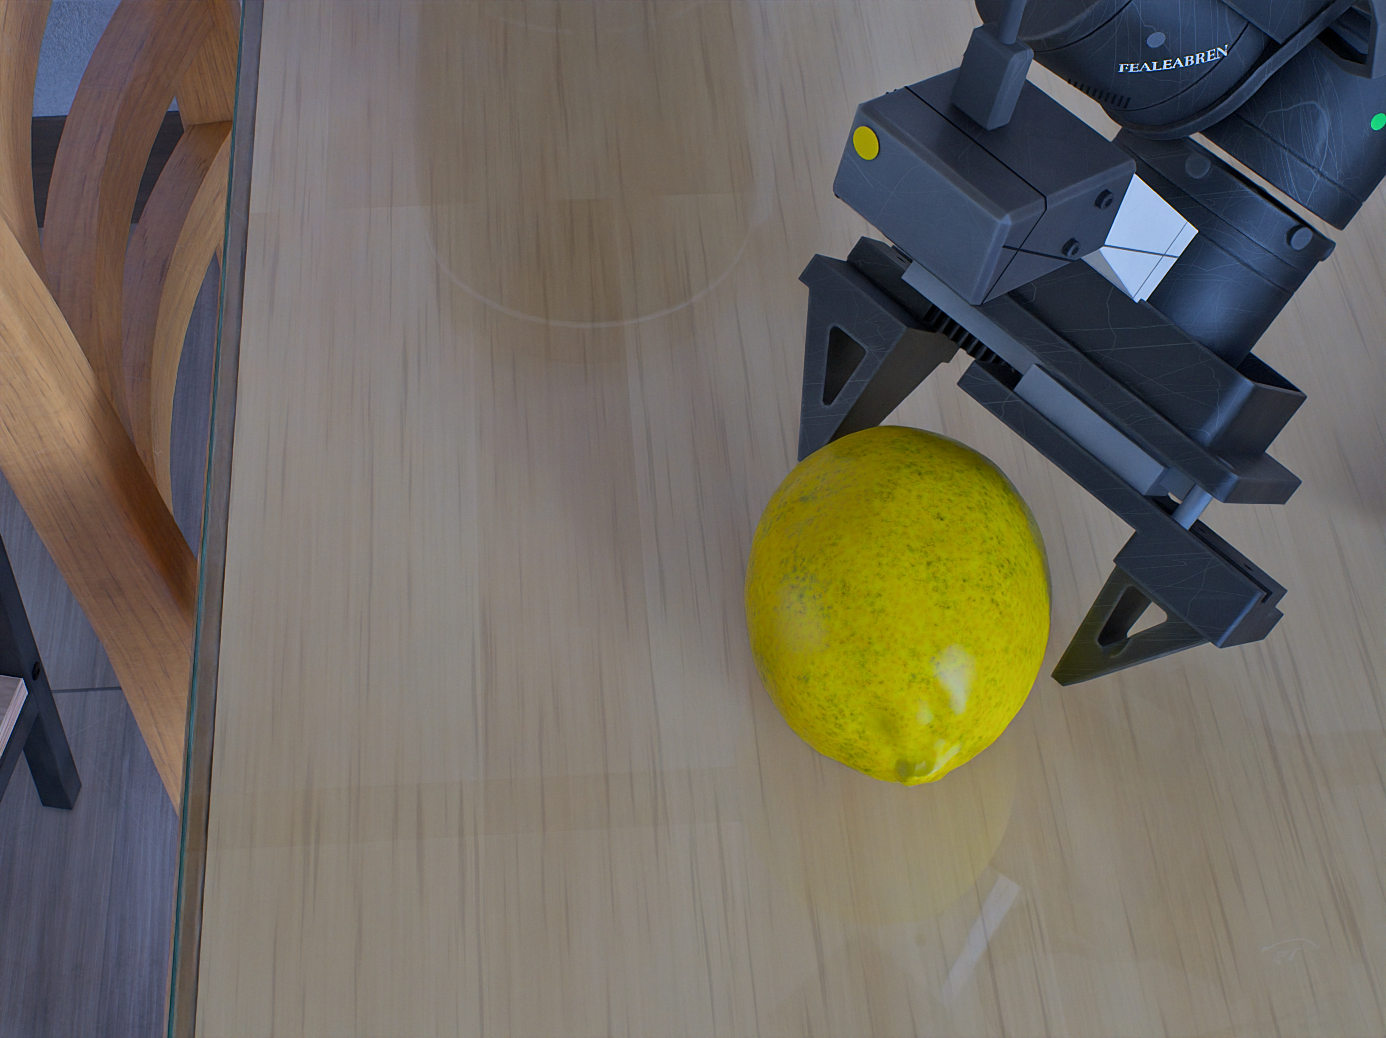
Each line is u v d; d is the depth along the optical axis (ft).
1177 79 1.674
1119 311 1.780
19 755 4.422
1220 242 1.766
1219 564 1.734
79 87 3.022
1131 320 1.776
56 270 2.798
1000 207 1.462
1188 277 1.776
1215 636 1.736
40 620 5.080
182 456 5.395
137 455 2.367
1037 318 1.801
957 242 1.492
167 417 3.139
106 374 2.681
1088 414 1.787
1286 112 1.736
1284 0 1.633
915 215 1.511
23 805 4.769
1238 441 1.817
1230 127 1.750
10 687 4.391
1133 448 1.771
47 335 2.145
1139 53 1.651
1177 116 1.712
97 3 5.410
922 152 1.490
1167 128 1.725
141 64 3.063
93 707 4.931
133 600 2.403
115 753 4.856
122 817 4.754
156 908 4.617
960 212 1.481
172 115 5.651
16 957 4.541
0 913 4.604
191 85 3.344
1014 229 1.468
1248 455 1.865
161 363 3.135
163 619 2.435
